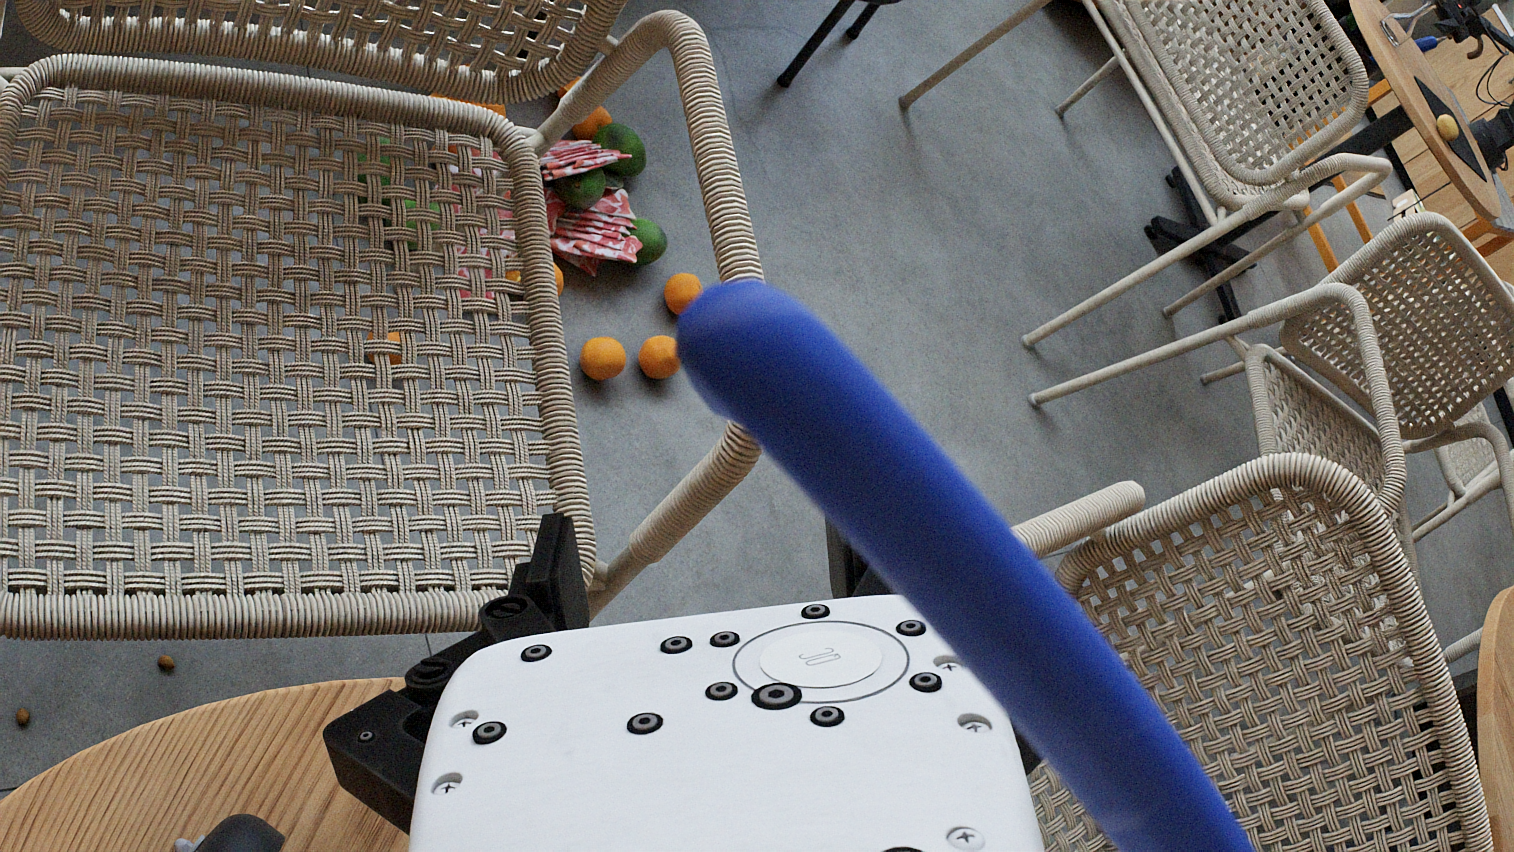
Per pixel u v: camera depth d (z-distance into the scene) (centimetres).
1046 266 218.7
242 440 73.6
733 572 147.1
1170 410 225.5
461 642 23.5
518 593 25.5
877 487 5.7
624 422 146.5
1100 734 5.9
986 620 5.8
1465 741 81.4
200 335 74.2
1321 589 89.4
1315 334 159.8
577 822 15.1
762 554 150.9
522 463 84.6
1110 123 263.2
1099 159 251.5
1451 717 81.9
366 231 85.0
